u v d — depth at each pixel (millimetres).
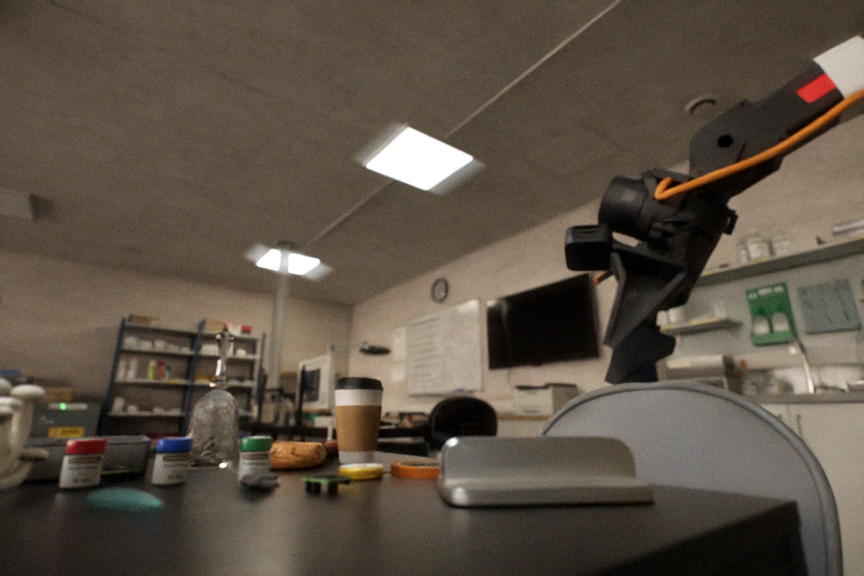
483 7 2022
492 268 4728
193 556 191
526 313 4124
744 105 420
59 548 204
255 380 6163
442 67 2368
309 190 3649
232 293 6228
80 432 4483
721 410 728
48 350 4901
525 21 2094
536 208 3972
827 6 2020
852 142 2500
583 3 2003
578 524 247
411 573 170
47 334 4925
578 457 338
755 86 2509
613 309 366
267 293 6531
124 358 5306
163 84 2485
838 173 2527
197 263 5372
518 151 3119
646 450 794
